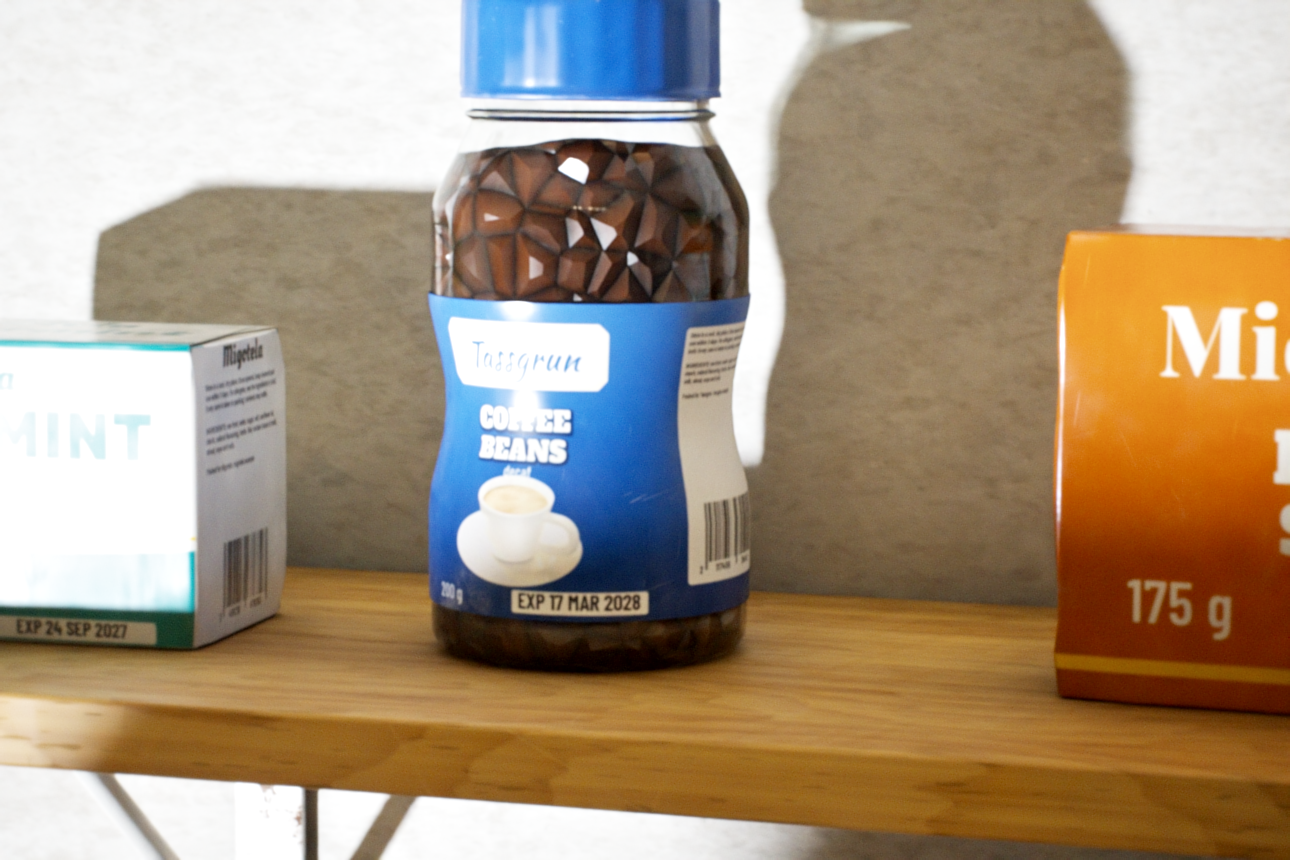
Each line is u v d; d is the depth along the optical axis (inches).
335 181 37.38
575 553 31.05
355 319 37.48
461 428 31.80
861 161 35.57
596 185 30.79
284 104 37.46
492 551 31.34
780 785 28.19
